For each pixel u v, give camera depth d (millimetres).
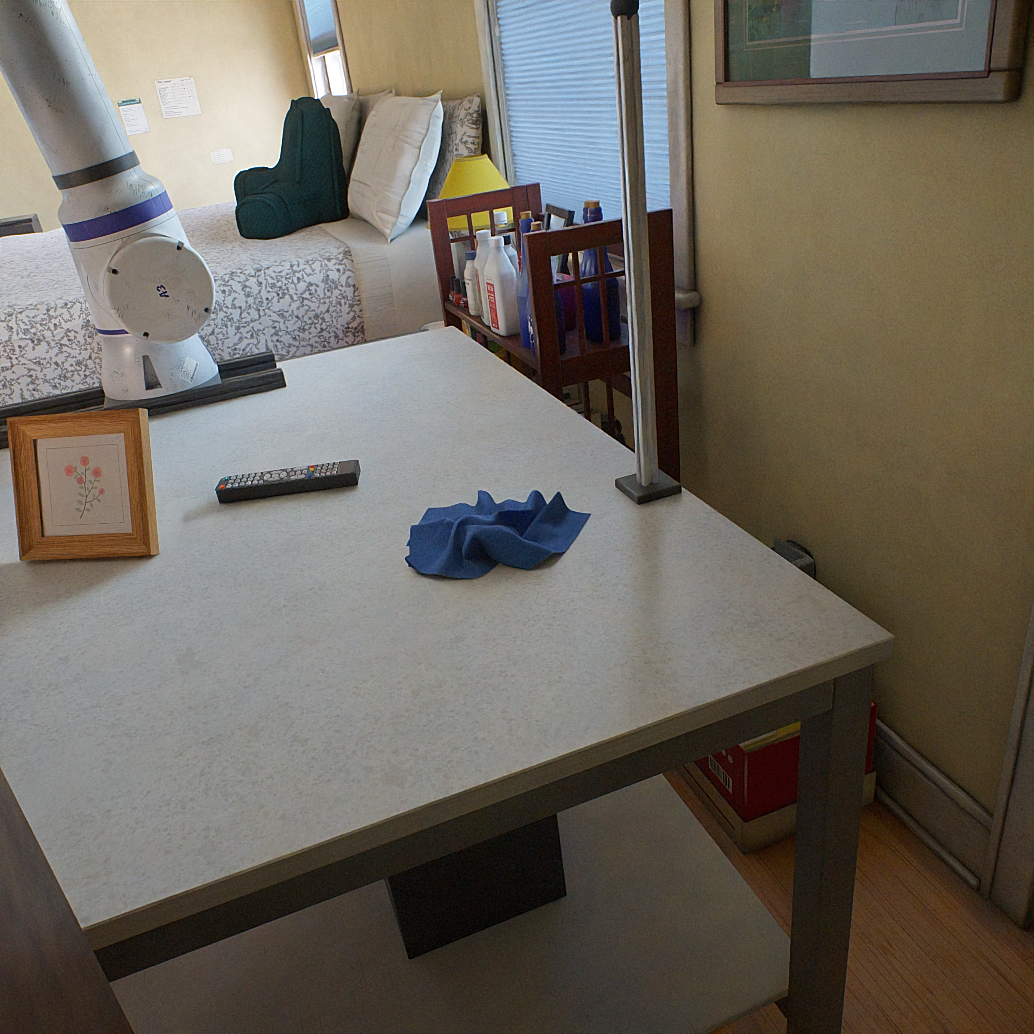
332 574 979
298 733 744
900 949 1318
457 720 736
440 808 661
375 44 3616
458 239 2158
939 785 1430
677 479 1863
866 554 1471
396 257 2594
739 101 1438
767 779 1449
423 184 2626
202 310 1349
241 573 1005
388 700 770
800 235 1419
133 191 1258
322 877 660
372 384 1573
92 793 708
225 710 784
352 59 4076
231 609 937
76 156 1222
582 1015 1040
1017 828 1276
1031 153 1004
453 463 1216
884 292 1277
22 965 344
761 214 1501
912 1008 1238
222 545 1074
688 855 1227
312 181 3054
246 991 1119
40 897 382
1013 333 1089
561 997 1063
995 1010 1223
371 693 782
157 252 1289
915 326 1238
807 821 890
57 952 384
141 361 1513
